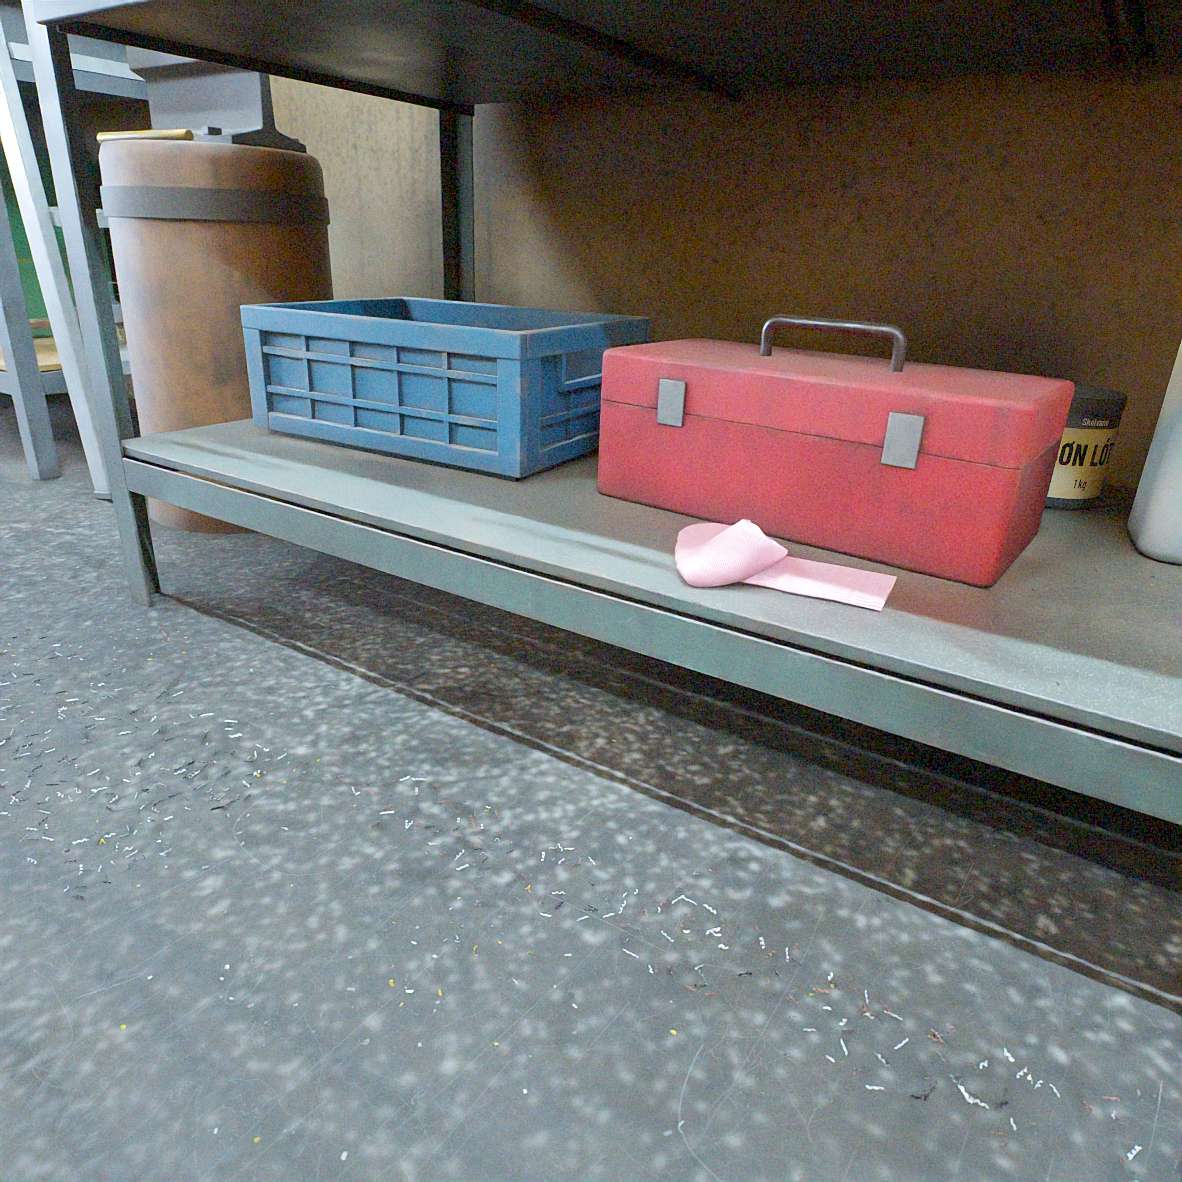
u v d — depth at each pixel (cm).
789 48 84.2
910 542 69.9
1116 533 83.3
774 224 118.5
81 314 96.2
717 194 121.6
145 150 115.9
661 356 79.6
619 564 69.9
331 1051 50.8
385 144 151.4
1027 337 105.8
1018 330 106.1
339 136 156.6
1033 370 106.6
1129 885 67.0
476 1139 46.2
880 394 67.9
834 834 71.7
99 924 59.3
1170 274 96.0
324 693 90.3
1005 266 104.8
